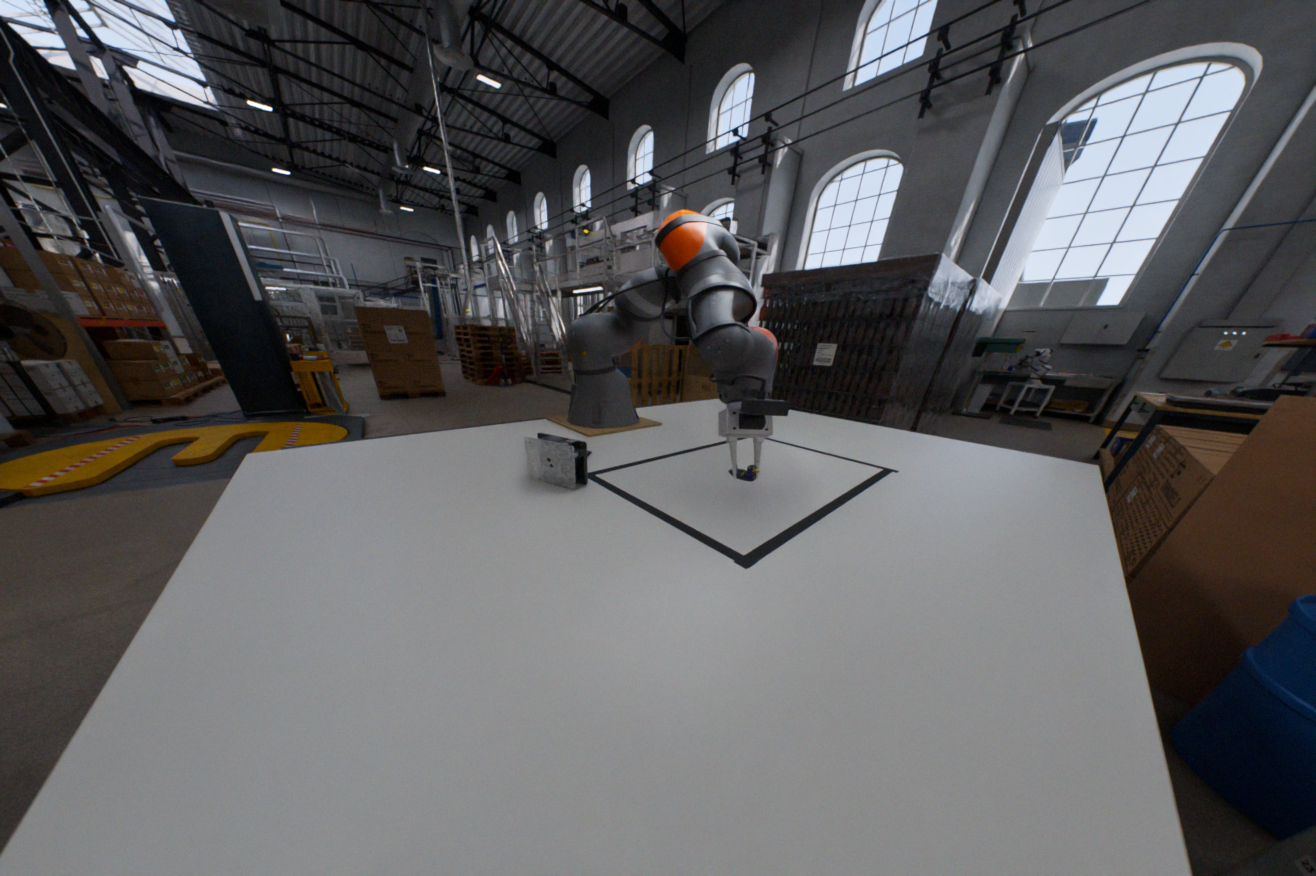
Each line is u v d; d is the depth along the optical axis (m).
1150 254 5.254
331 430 3.220
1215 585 1.003
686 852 0.201
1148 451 1.648
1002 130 5.662
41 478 2.044
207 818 0.206
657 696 0.288
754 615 0.378
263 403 3.654
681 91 9.943
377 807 0.214
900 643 0.349
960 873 0.197
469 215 24.578
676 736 0.259
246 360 3.470
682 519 0.574
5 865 0.186
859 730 0.268
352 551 0.457
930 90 5.506
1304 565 0.906
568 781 0.230
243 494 0.596
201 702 0.269
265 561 0.431
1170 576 1.058
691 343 5.010
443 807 0.215
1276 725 0.753
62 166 6.618
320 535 0.489
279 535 0.485
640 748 0.251
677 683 0.299
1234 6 4.238
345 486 0.642
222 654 0.308
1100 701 0.299
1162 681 1.086
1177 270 4.946
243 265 3.247
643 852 0.200
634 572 0.439
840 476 0.794
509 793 0.223
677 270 0.742
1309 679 0.719
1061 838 0.213
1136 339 5.340
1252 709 0.791
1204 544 1.010
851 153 7.412
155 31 12.465
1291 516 0.912
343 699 0.275
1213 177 4.591
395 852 0.196
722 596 0.404
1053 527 0.599
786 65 7.853
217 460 2.561
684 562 0.463
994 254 4.791
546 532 0.520
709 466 0.823
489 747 0.247
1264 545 0.943
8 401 3.024
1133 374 4.912
